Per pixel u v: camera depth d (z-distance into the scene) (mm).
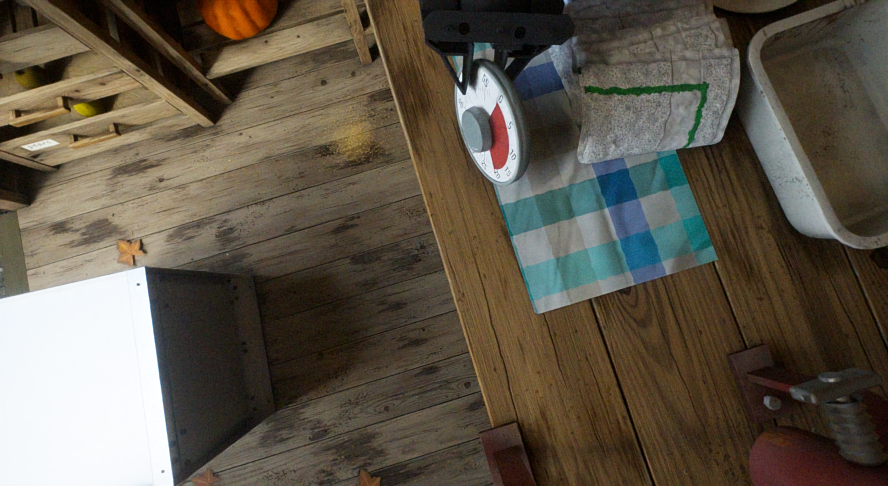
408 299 1281
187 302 986
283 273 1296
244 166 1343
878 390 396
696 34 383
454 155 431
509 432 389
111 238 1317
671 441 392
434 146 432
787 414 394
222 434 1009
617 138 393
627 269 412
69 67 1078
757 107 398
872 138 423
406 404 1241
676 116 387
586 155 404
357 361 1258
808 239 416
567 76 404
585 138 402
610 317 407
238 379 1136
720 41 383
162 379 844
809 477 174
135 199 1332
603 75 374
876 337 402
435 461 1218
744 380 392
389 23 451
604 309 408
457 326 1268
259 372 1255
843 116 427
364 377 1252
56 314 844
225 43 1225
